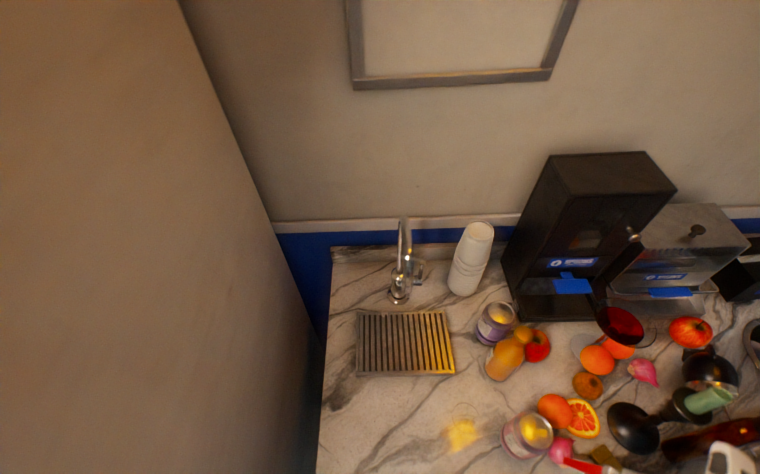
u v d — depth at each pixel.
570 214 0.630
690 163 0.718
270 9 0.489
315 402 1.300
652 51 0.541
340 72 0.558
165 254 0.417
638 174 0.615
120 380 0.342
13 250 0.245
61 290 0.282
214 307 0.534
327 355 0.791
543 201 0.687
